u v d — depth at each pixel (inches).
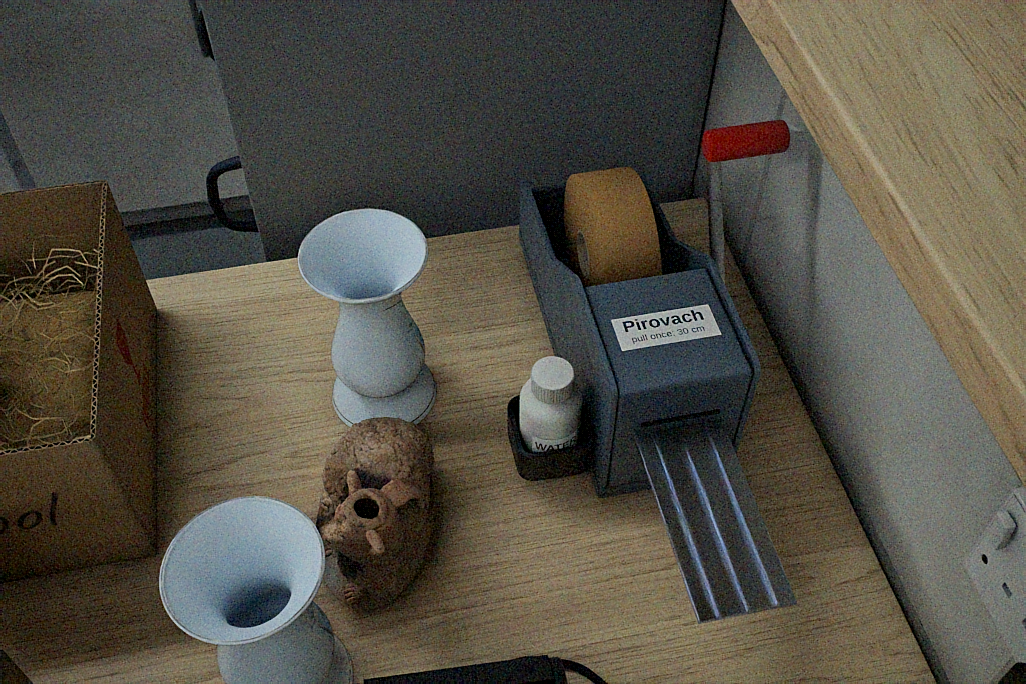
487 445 34.84
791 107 33.73
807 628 30.80
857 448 32.98
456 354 37.27
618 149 41.68
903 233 12.58
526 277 39.61
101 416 28.38
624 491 33.17
